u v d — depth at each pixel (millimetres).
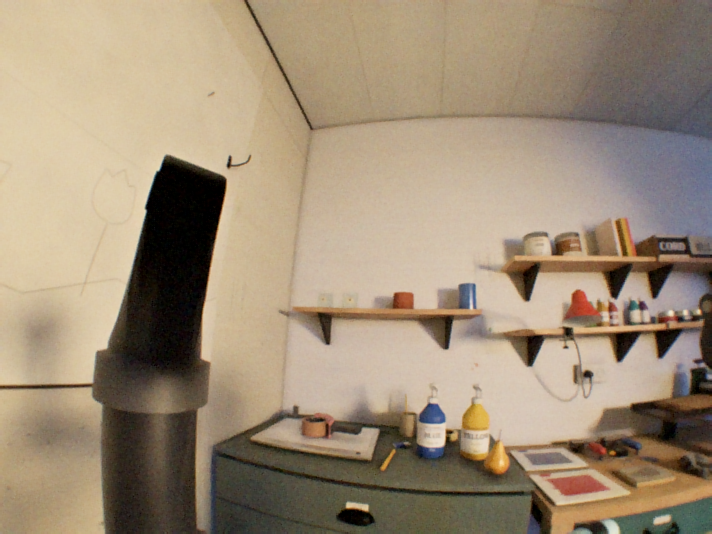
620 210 1142
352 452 803
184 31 623
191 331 70
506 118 1422
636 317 900
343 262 1434
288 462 733
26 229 330
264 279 1199
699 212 998
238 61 904
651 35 691
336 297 1398
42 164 345
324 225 1513
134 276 62
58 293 392
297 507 669
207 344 823
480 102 1363
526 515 530
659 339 937
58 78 337
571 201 1224
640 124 1184
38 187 344
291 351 1383
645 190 1121
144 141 570
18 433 289
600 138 1253
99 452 437
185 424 65
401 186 1465
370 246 1422
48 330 369
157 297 64
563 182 1256
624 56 842
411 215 1412
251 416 1052
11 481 254
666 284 995
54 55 316
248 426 1024
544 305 1151
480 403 827
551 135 1332
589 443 821
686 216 1021
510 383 1109
